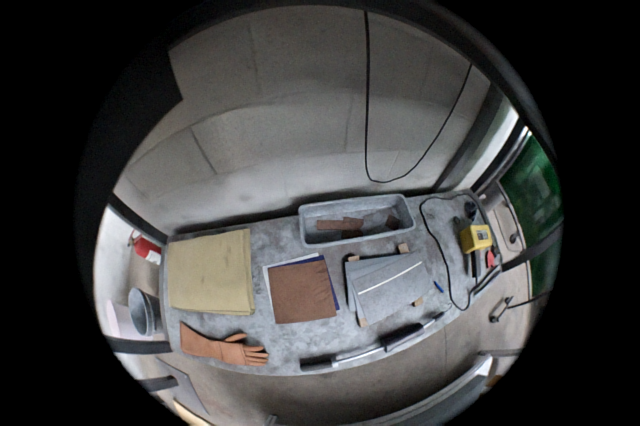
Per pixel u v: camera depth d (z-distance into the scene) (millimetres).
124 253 575
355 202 529
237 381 381
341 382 412
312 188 596
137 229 339
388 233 461
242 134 342
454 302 370
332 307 412
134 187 313
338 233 524
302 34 153
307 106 315
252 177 485
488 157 523
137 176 288
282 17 107
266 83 243
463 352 358
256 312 405
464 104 274
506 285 483
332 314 404
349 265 458
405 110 337
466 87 211
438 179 667
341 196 676
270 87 254
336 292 438
